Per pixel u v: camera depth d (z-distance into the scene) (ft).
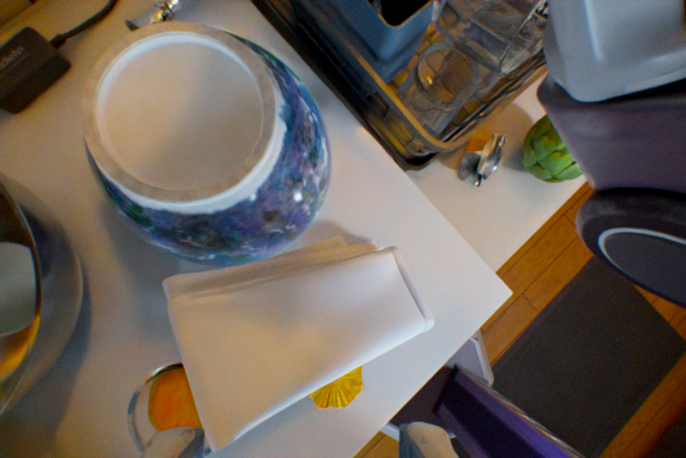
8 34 1.277
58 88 1.279
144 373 1.233
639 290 4.777
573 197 4.786
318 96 1.374
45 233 0.903
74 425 1.199
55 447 1.188
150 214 0.901
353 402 1.296
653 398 4.675
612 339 4.667
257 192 0.924
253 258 1.190
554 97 0.453
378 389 1.309
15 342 1.181
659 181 0.437
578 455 2.174
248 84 0.912
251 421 0.764
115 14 1.321
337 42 1.127
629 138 0.412
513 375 4.499
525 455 2.279
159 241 1.018
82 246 1.246
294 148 0.969
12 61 1.183
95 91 0.839
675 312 4.803
